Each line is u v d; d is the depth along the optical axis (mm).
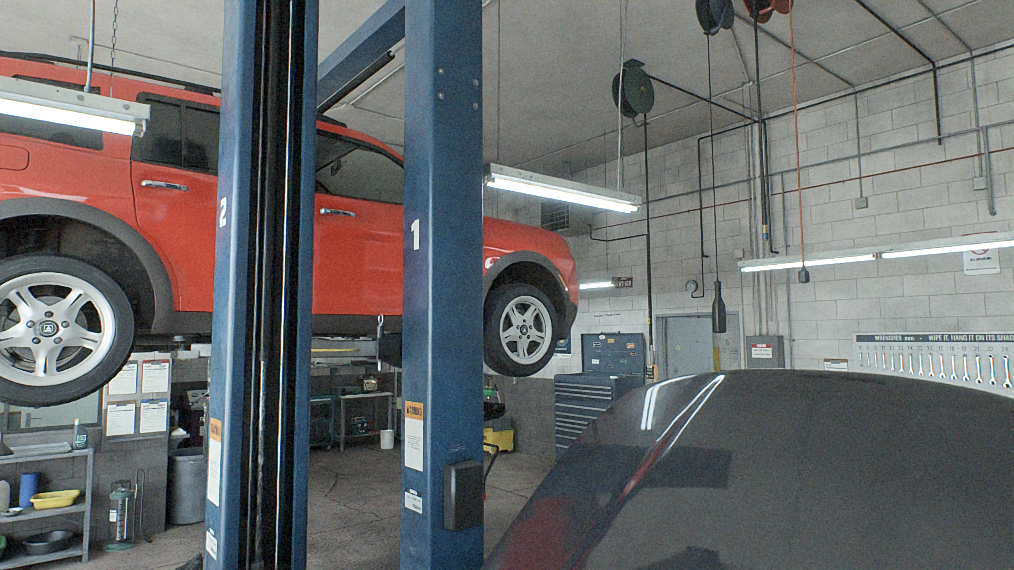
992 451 1416
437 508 2652
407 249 2893
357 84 3815
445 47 2866
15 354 3694
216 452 2196
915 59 5416
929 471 1446
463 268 2836
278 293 2526
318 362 10260
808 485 1555
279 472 2267
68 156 2581
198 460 6087
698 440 1897
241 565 2298
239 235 2197
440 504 2663
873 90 5859
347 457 9386
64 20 4660
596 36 4963
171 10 4528
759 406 1885
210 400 2308
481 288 2893
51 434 5342
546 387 9296
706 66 5530
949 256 5305
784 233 6407
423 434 2692
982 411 1517
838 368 5975
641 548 1667
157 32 4851
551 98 6249
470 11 2978
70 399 2506
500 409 4696
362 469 8524
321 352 2884
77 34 4875
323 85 4204
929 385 1670
